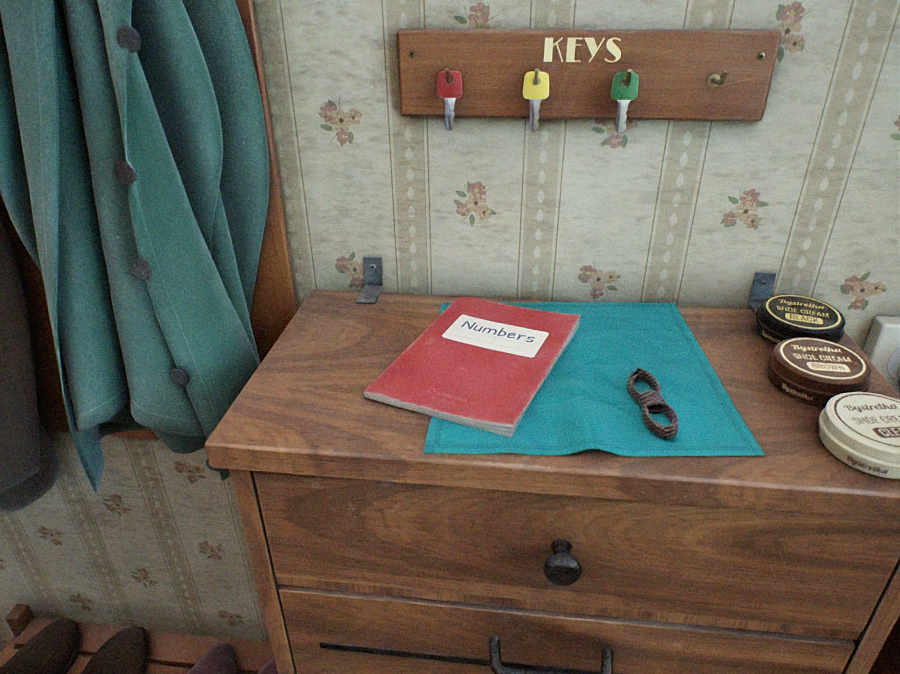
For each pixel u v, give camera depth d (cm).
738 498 44.1
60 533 99.5
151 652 102.8
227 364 60.0
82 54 46.9
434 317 64.4
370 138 63.0
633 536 48.7
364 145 63.4
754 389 53.0
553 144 61.2
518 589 53.3
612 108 57.6
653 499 45.1
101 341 56.8
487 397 50.7
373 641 59.2
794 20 53.8
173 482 90.8
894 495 42.5
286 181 66.2
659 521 47.7
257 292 72.0
